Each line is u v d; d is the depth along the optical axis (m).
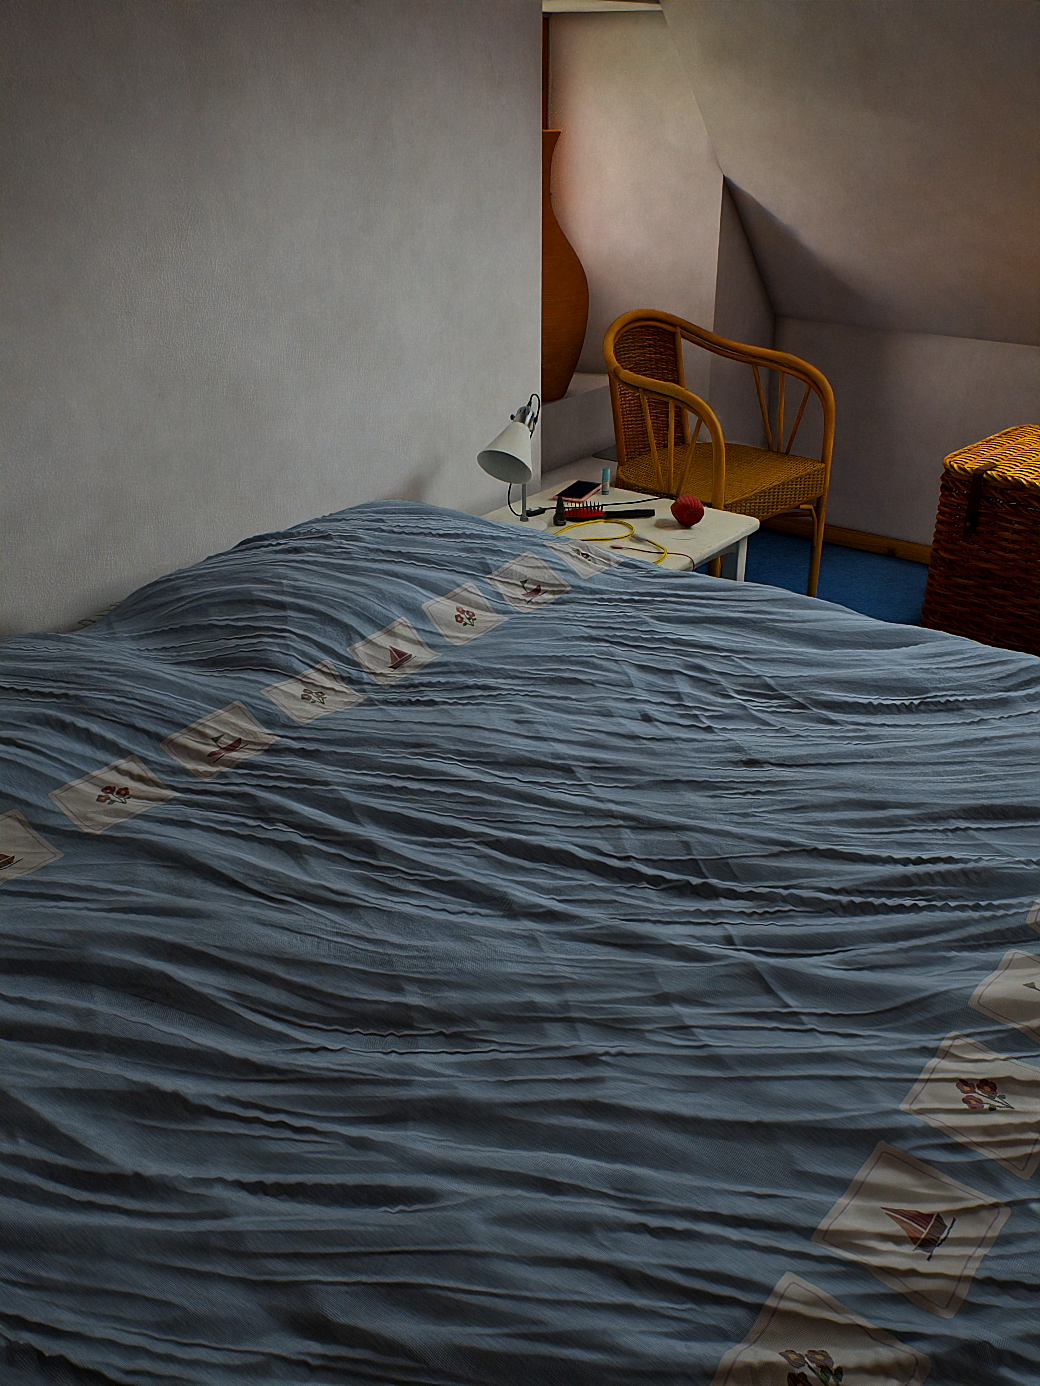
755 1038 1.208
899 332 3.688
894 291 3.538
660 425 3.421
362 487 2.630
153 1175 1.062
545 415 3.418
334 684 1.872
